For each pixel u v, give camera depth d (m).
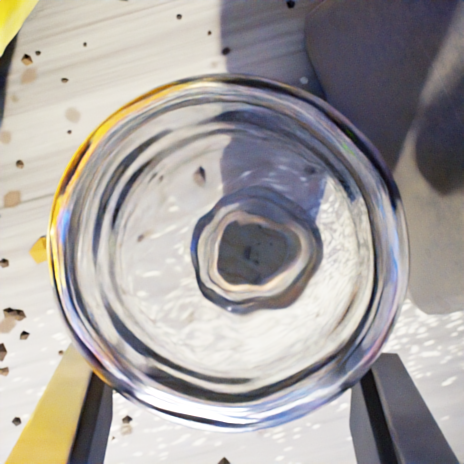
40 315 0.227
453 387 0.219
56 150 0.228
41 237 0.228
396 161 0.198
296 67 0.223
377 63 0.194
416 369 0.219
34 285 0.228
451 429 0.218
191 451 0.223
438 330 0.219
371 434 0.139
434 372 0.219
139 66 0.227
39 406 0.141
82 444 0.134
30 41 0.229
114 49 0.227
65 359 0.155
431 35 0.180
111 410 0.160
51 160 0.228
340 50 0.202
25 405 0.227
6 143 0.229
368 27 0.193
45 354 0.227
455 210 0.188
